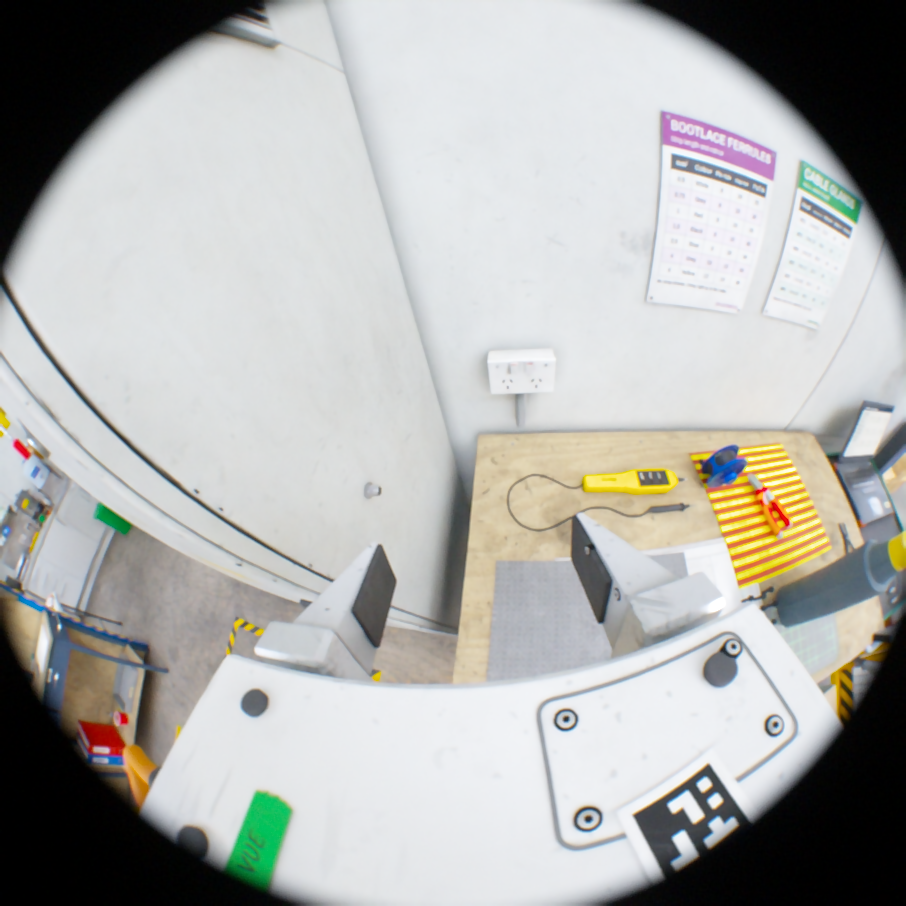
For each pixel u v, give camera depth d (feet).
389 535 1.109
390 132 0.728
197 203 0.262
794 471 1.276
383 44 0.377
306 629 0.190
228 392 0.420
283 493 0.564
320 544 0.680
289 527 0.574
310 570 0.669
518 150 0.758
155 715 2.443
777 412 1.443
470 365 1.716
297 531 0.599
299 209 0.520
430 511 1.688
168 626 3.996
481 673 1.157
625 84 0.398
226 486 0.415
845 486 1.021
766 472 1.371
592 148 0.681
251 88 0.216
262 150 0.342
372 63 0.451
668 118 0.445
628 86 0.401
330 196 0.628
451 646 3.584
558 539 1.539
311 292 0.631
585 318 1.347
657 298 1.138
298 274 0.571
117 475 0.221
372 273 0.952
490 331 1.511
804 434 1.415
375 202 0.908
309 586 0.623
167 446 0.302
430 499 1.695
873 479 0.836
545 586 1.379
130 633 3.764
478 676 1.149
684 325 1.216
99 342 0.177
